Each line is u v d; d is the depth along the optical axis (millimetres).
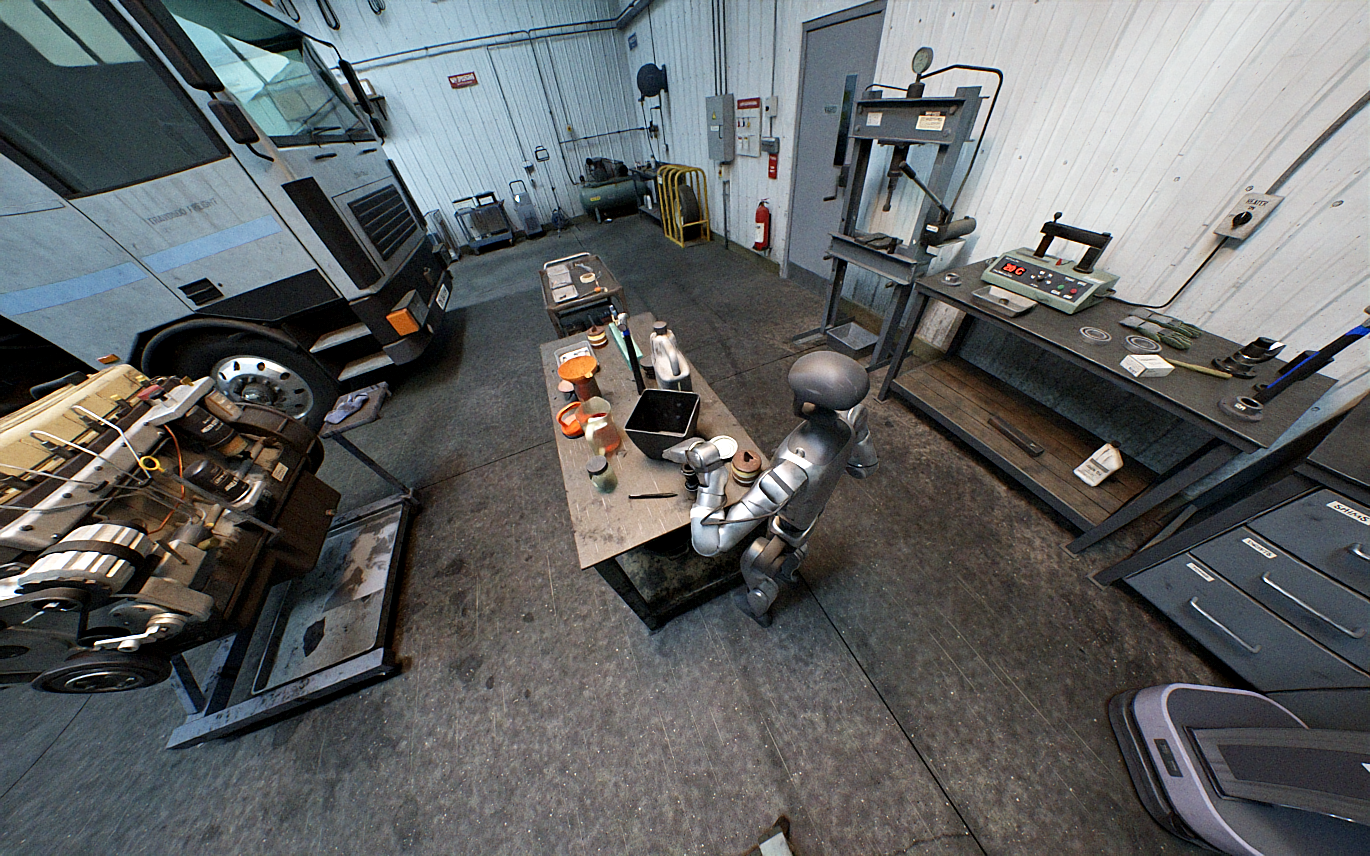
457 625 1583
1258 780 694
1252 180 1010
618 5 5069
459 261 6223
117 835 1057
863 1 1939
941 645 1326
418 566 1827
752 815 1050
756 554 977
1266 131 951
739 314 3432
